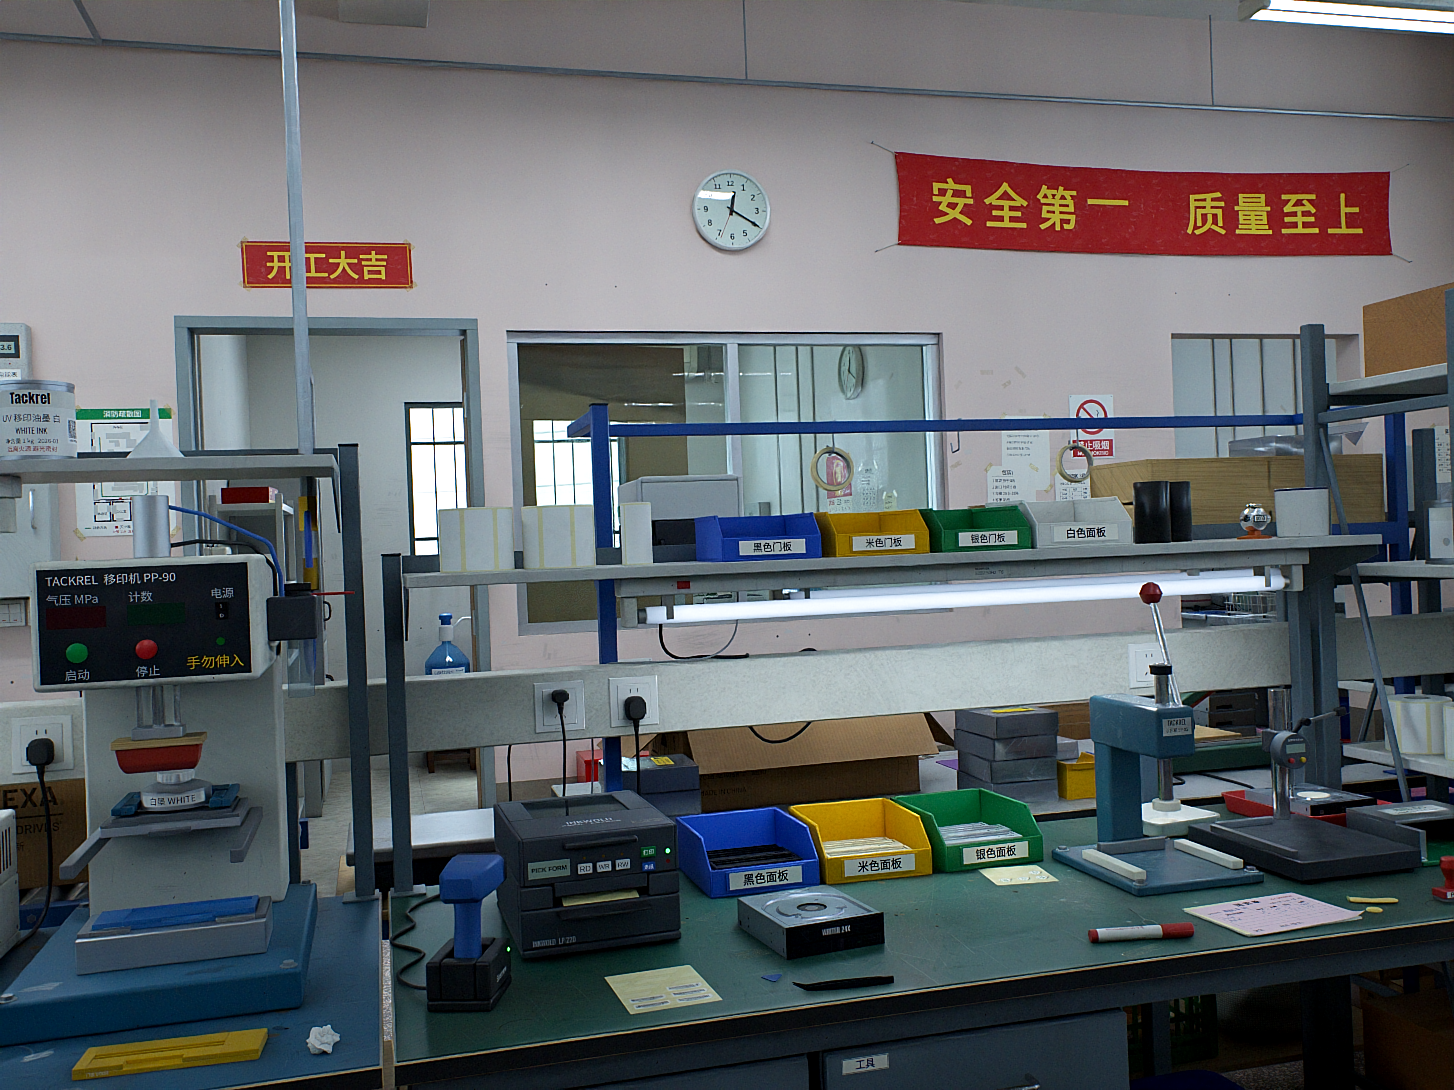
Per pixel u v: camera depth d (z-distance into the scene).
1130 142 5.291
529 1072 1.470
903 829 2.208
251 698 1.885
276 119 4.427
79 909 1.902
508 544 2.014
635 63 4.755
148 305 4.316
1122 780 2.135
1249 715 3.301
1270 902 1.863
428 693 2.159
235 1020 1.558
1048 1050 1.627
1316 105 5.526
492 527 1.989
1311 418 2.570
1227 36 5.414
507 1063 1.439
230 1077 1.388
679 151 4.796
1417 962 1.788
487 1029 1.493
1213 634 2.555
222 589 1.627
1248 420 3.078
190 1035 1.515
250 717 1.885
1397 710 2.473
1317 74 5.528
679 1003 1.551
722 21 4.843
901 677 2.381
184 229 4.347
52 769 2.008
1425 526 2.403
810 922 1.720
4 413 1.822
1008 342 5.141
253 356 7.742
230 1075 1.393
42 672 1.574
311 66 4.458
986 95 5.058
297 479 6.507
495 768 4.601
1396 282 5.626
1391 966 1.777
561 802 1.994
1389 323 2.494
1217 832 2.146
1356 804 2.320
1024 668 2.447
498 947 1.603
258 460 1.829
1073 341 5.216
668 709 2.266
